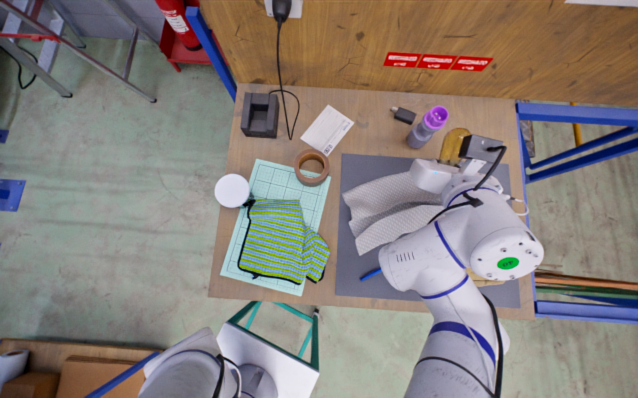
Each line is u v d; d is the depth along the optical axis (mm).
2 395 1182
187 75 1841
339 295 689
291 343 1494
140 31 1699
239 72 768
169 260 1587
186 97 1807
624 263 1579
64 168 1706
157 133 1754
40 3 1207
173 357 498
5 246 1606
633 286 790
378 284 694
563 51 613
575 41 583
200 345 578
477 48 621
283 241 691
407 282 478
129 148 1733
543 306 698
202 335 599
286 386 773
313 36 619
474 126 788
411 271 466
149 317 1523
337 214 735
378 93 810
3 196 1635
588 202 1654
